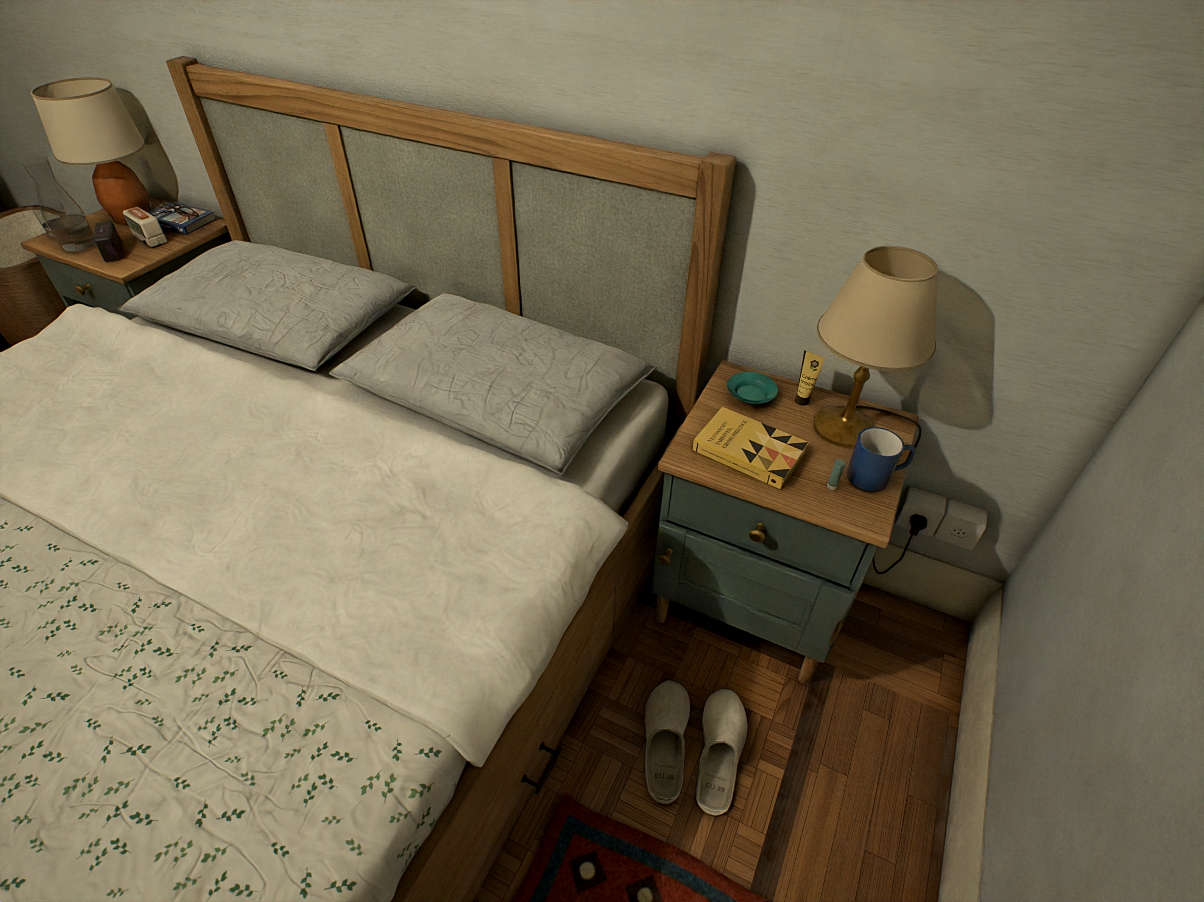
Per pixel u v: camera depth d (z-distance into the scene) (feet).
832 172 4.165
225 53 5.748
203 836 2.921
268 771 3.105
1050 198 3.743
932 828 4.624
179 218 6.813
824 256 4.503
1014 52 3.435
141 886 2.764
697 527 4.753
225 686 3.397
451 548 3.963
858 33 3.679
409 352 4.951
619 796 4.759
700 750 4.995
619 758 4.949
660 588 5.292
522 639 3.543
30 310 7.110
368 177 5.630
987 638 5.212
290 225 6.430
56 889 2.762
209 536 4.022
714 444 4.441
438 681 3.333
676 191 4.460
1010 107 3.578
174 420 4.747
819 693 5.322
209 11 5.555
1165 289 3.760
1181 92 3.248
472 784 3.549
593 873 4.388
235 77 5.573
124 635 3.629
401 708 3.256
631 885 4.342
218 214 7.109
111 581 3.858
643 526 5.172
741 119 4.215
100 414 4.787
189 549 3.938
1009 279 4.084
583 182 4.766
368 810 2.971
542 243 5.244
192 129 6.131
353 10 4.961
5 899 2.748
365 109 5.181
